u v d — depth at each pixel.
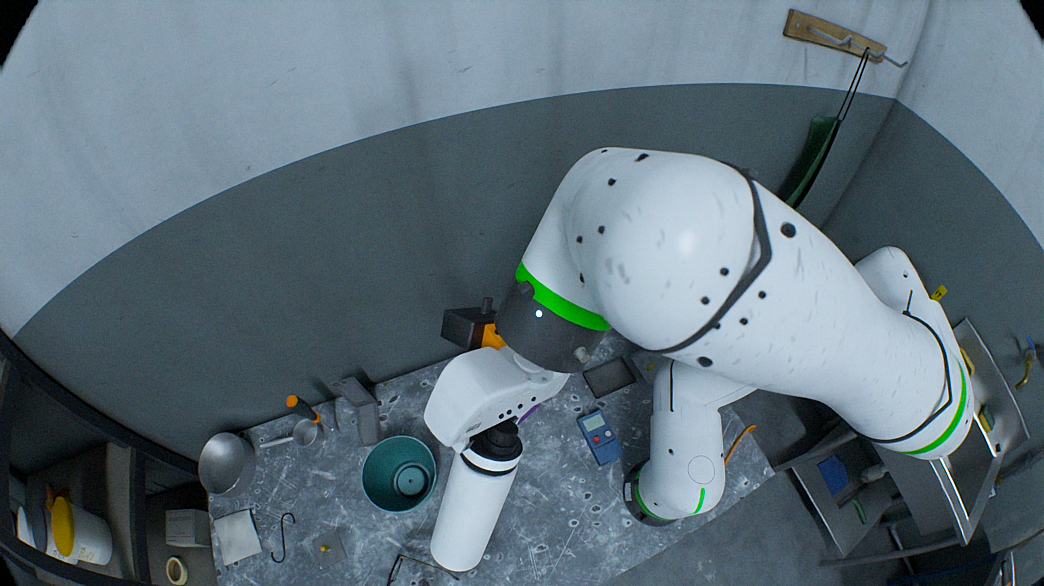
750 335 0.142
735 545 1.328
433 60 0.399
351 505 0.717
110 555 0.401
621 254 0.137
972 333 0.764
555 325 0.286
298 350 0.697
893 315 0.183
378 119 0.431
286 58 0.318
